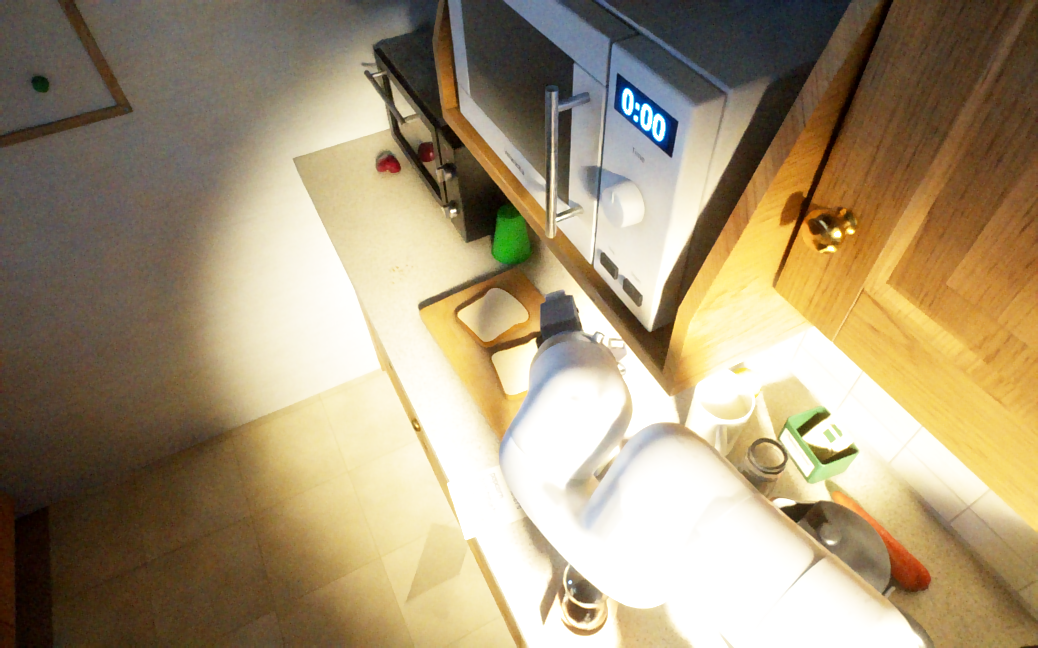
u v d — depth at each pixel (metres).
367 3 1.397
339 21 1.395
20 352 1.578
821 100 0.427
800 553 0.355
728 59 0.493
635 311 0.667
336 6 1.371
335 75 1.473
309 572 1.814
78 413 1.787
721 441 0.907
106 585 1.810
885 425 0.962
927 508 0.943
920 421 0.483
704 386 0.982
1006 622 0.842
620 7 0.556
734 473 0.402
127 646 1.705
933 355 0.450
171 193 1.482
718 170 0.521
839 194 0.470
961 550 0.903
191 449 2.083
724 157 0.513
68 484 1.952
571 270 0.758
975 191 0.384
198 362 1.864
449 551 1.839
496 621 1.714
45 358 1.621
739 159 0.524
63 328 1.588
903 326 0.464
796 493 0.966
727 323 0.595
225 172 1.508
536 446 0.466
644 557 0.400
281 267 1.772
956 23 0.353
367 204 1.438
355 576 1.803
